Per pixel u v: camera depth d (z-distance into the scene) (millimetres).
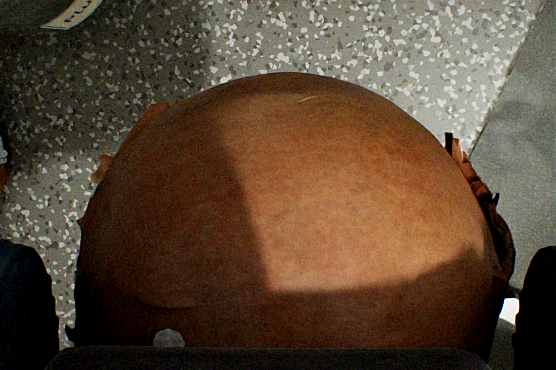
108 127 422
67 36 417
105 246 128
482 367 57
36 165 428
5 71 422
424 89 407
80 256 145
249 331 113
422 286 117
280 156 120
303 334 112
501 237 146
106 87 419
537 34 1266
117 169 135
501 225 150
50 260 434
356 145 123
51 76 421
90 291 134
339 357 58
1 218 433
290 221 115
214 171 120
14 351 121
